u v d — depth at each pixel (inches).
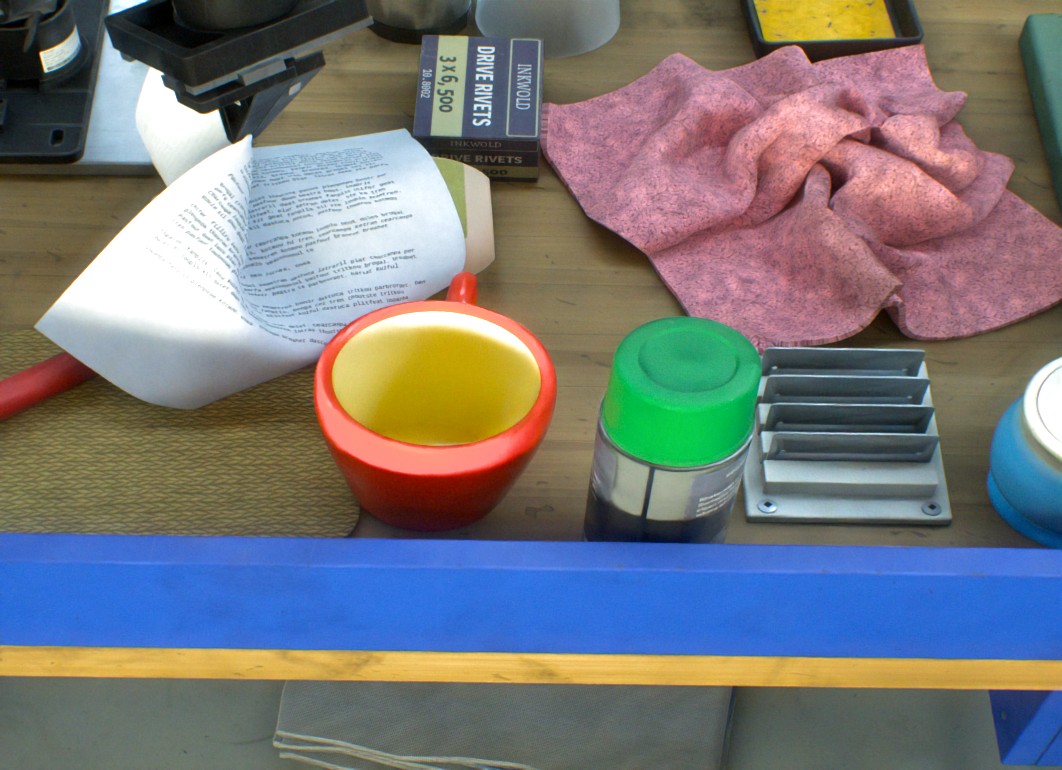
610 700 63.43
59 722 65.73
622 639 36.95
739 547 34.78
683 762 62.02
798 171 43.93
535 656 37.67
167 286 39.08
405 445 35.50
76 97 46.19
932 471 39.65
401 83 48.11
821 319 42.50
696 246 44.47
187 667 38.21
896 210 43.74
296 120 47.15
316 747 63.67
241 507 39.54
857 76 48.31
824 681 38.65
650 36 49.49
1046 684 38.72
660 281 44.00
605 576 34.61
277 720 65.98
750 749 65.70
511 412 38.96
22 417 40.90
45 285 43.47
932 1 50.66
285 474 40.10
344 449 36.43
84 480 39.88
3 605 35.79
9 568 34.46
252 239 41.75
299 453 40.47
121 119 46.27
